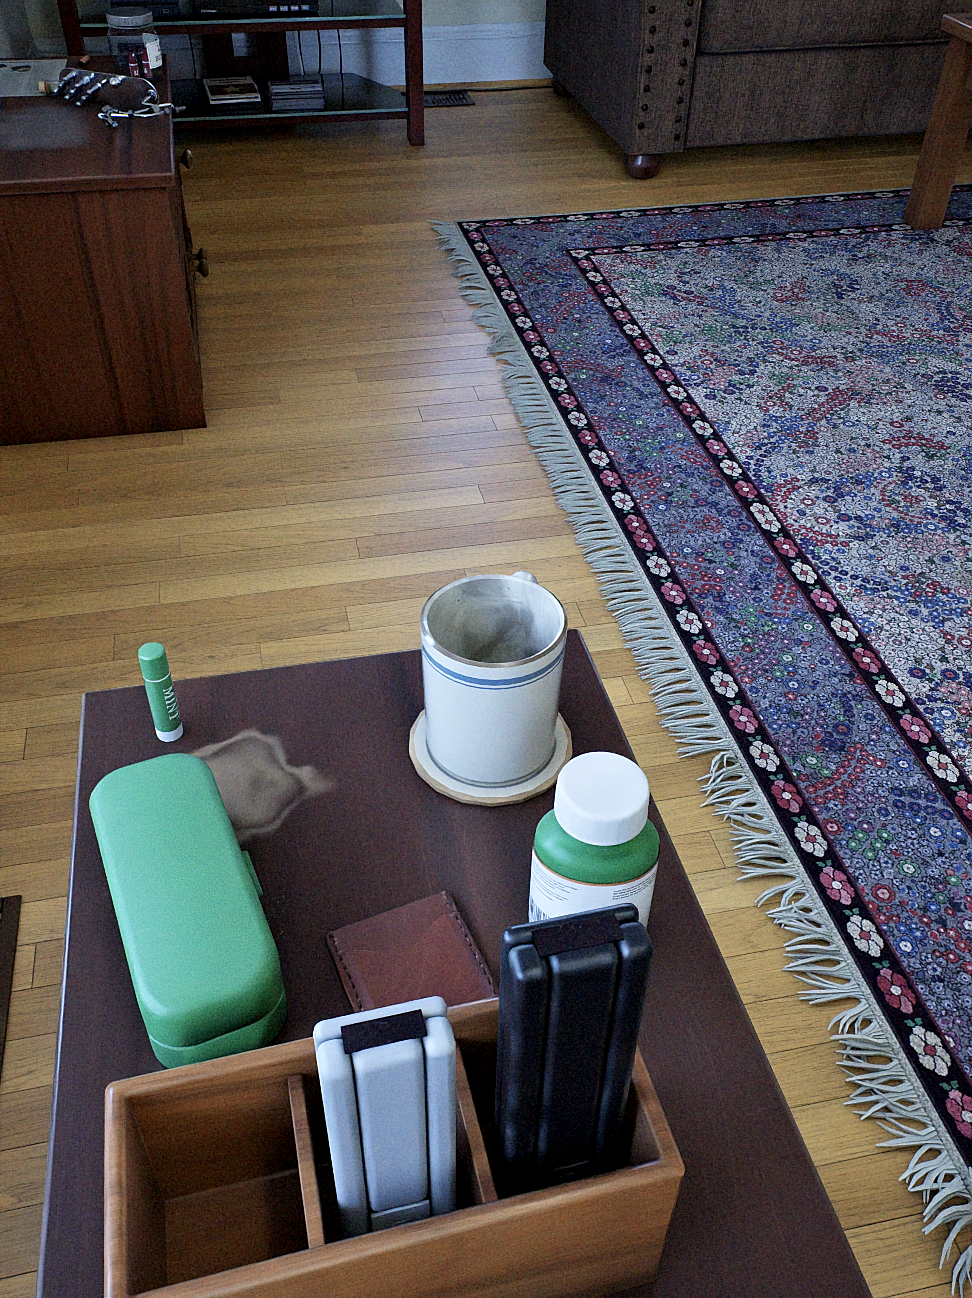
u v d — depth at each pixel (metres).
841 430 2.089
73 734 1.485
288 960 0.582
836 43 2.964
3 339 1.901
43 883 1.305
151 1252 0.434
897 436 2.075
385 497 1.915
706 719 1.511
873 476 1.972
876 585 1.739
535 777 0.672
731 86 2.973
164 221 1.835
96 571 1.749
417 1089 0.374
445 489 1.936
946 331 2.403
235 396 2.169
